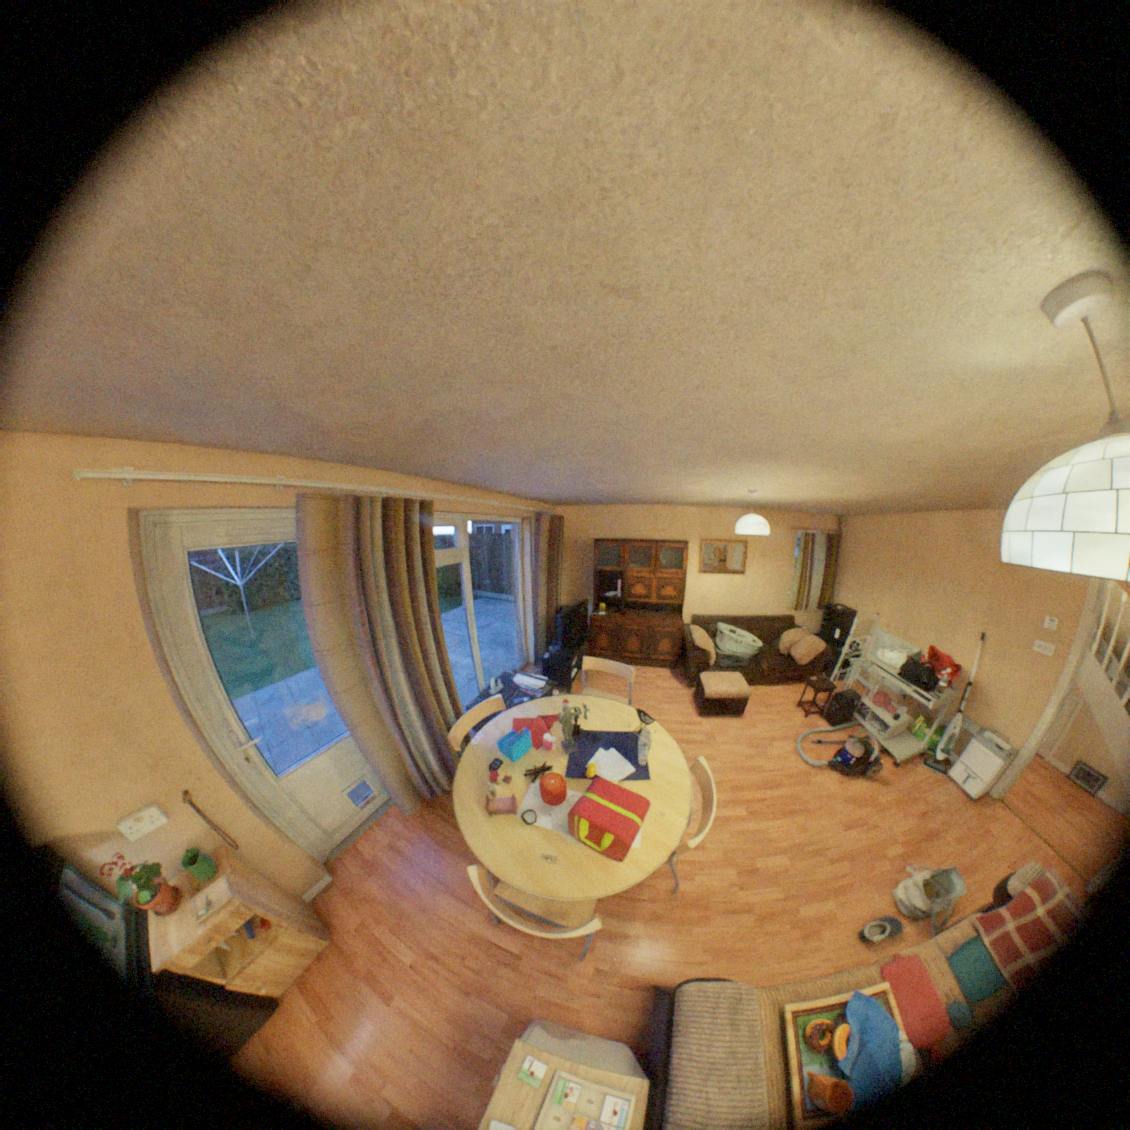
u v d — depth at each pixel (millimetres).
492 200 74
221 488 258
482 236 114
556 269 175
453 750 1148
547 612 3114
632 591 3031
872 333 112
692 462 1071
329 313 132
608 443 895
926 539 864
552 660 2425
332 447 571
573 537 3572
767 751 1225
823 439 509
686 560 2796
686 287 185
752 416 515
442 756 1120
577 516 3521
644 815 464
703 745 1498
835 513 2206
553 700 1403
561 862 404
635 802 502
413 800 824
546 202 84
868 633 1575
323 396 302
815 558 2424
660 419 643
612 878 340
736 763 1217
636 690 2437
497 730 1086
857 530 1921
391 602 999
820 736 1127
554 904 314
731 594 2960
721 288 170
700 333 270
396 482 1101
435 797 961
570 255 154
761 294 156
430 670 1126
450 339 282
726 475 1246
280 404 247
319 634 608
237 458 297
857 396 257
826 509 1995
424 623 1148
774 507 2473
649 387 472
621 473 1427
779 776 954
